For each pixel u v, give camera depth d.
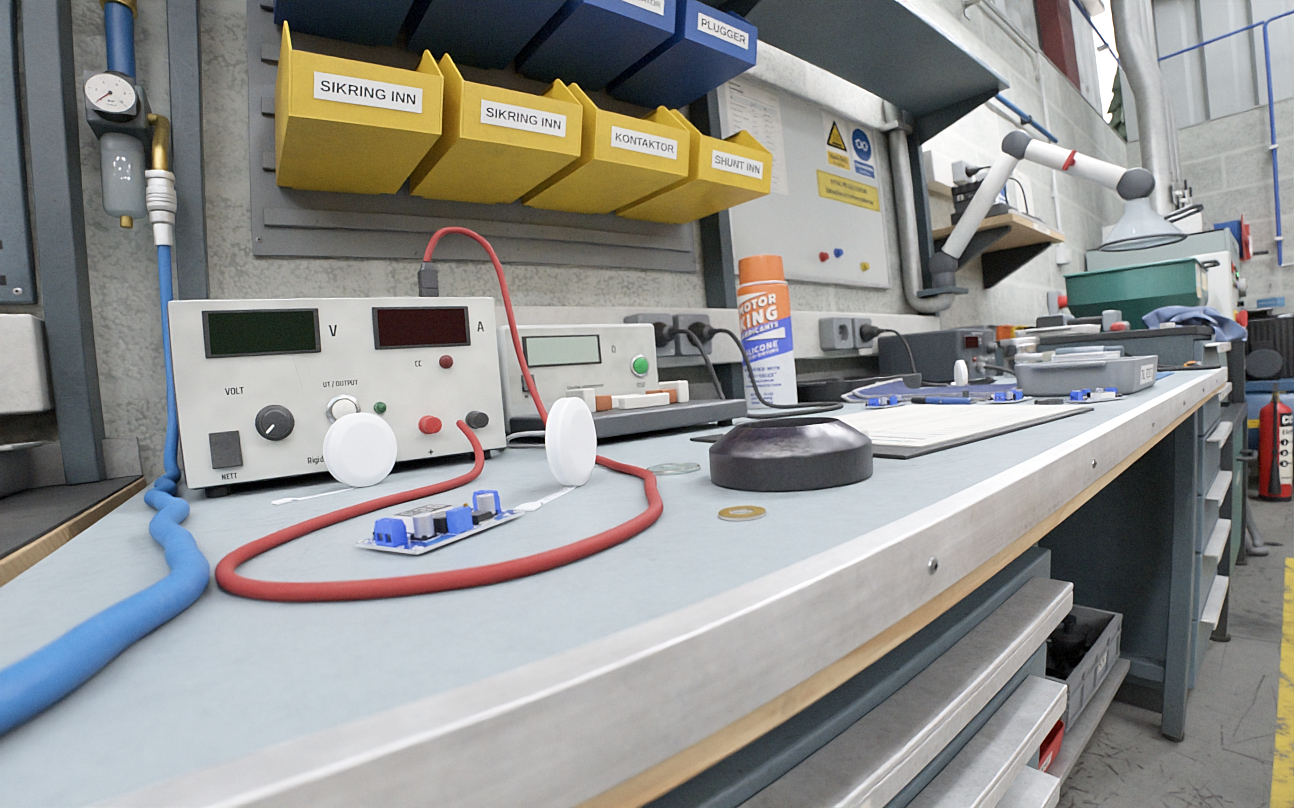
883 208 1.468
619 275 0.984
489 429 0.495
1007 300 2.046
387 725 0.097
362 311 0.430
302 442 0.403
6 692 0.091
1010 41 2.231
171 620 0.149
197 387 0.360
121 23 0.525
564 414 0.323
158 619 0.140
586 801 0.115
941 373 1.185
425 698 0.108
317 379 0.410
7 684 0.092
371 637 0.138
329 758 0.086
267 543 0.223
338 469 0.371
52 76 0.484
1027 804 0.367
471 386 0.485
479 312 0.489
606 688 0.117
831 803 0.202
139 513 0.327
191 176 0.561
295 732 0.095
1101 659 1.114
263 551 0.221
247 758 0.086
